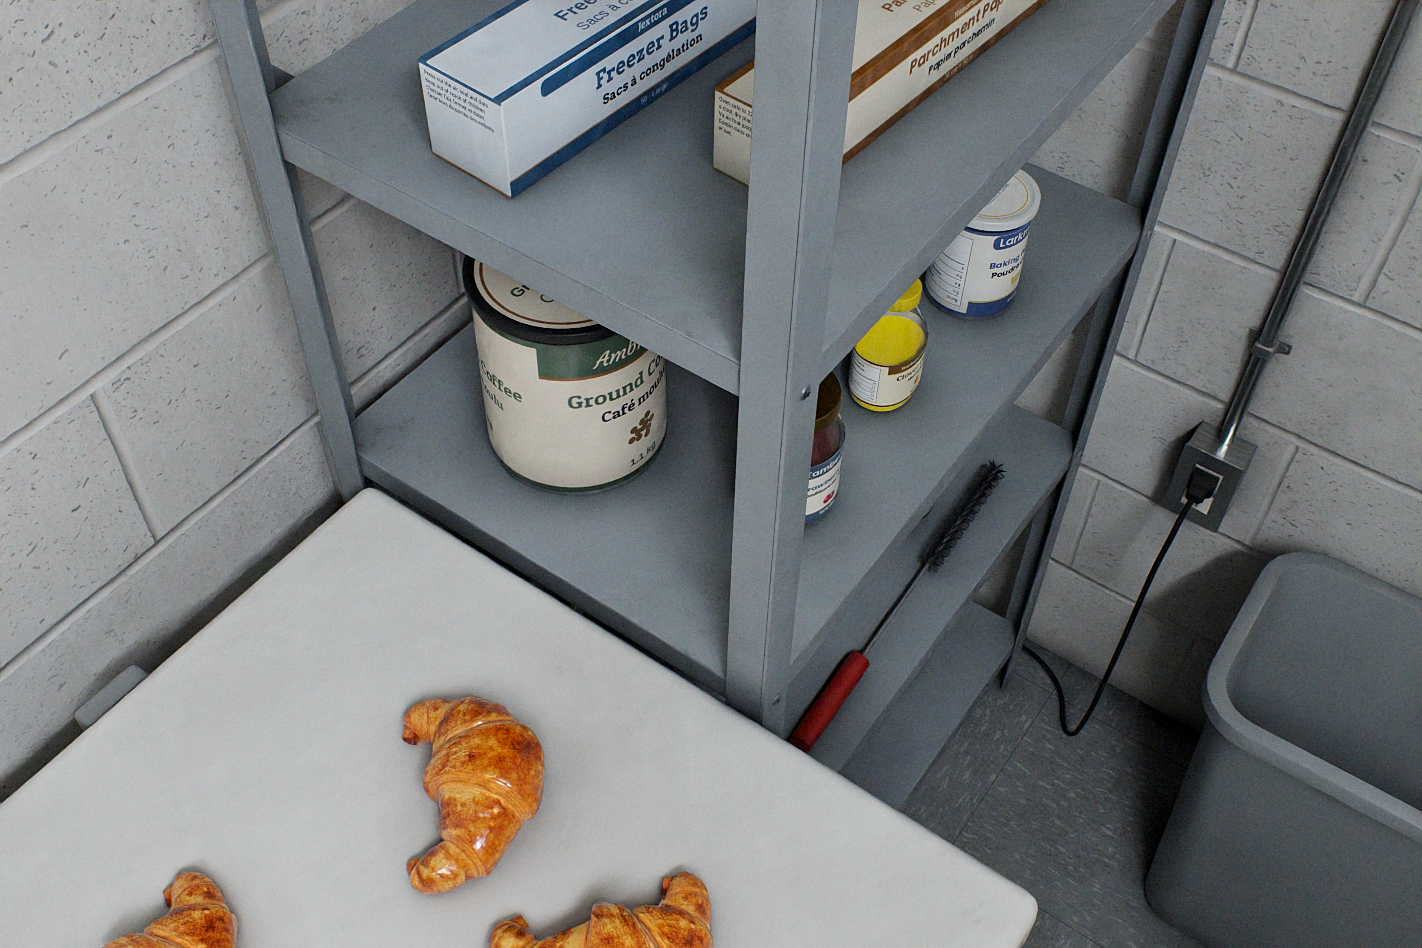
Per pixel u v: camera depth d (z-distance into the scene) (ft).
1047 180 5.008
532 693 3.633
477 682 3.651
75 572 3.964
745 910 3.273
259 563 4.633
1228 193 4.963
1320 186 4.746
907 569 5.303
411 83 3.410
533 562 3.914
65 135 3.300
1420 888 5.005
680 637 3.753
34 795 3.427
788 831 3.401
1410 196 4.586
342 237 4.249
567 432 3.853
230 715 3.577
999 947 3.231
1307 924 5.571
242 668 3.666
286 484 4.562
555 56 3.063
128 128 3.436
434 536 3.950
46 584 3.894
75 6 3.171
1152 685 6.830
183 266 3.782
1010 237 4.308
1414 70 4.334
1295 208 4.849
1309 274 4.973
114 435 3.852
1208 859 5.669
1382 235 4.725
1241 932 5.895
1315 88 4.550
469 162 3.158
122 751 3.507
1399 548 5.475
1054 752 6.762
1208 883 5.788
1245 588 6.079
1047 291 4.637
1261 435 5.528
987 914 3.277
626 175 3.201
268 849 3.349
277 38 3.693
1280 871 5.434
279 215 3.525
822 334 2.782
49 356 3.551
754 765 3.512
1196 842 5.642
